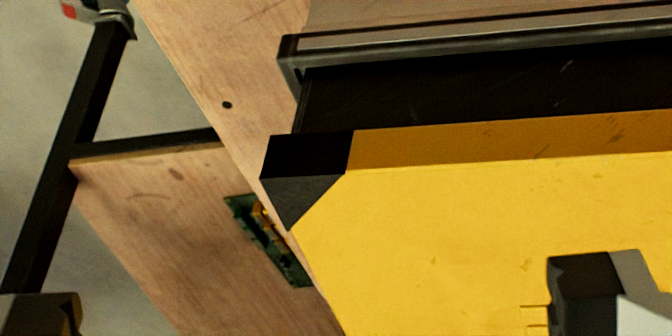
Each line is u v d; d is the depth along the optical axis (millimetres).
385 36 768
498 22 750
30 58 2242
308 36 786
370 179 721
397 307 807
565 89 722
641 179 687
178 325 2085
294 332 2048
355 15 800
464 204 724
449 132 718
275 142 747
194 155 1765
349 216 748
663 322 210
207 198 1831
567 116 702
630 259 228
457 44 750
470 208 726
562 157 687
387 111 748
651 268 726
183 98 2258
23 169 2476
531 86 730
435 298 794
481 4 777
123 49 1982
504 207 721
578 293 220
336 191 733
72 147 1842
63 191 1811
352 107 757
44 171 1831
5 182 2514
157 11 889
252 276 1954
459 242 750
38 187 1815
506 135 706
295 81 793
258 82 925
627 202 702
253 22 883
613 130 689
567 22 736
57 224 1791
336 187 731
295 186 733
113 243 1946
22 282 1717
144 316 2790
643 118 688
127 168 1808
